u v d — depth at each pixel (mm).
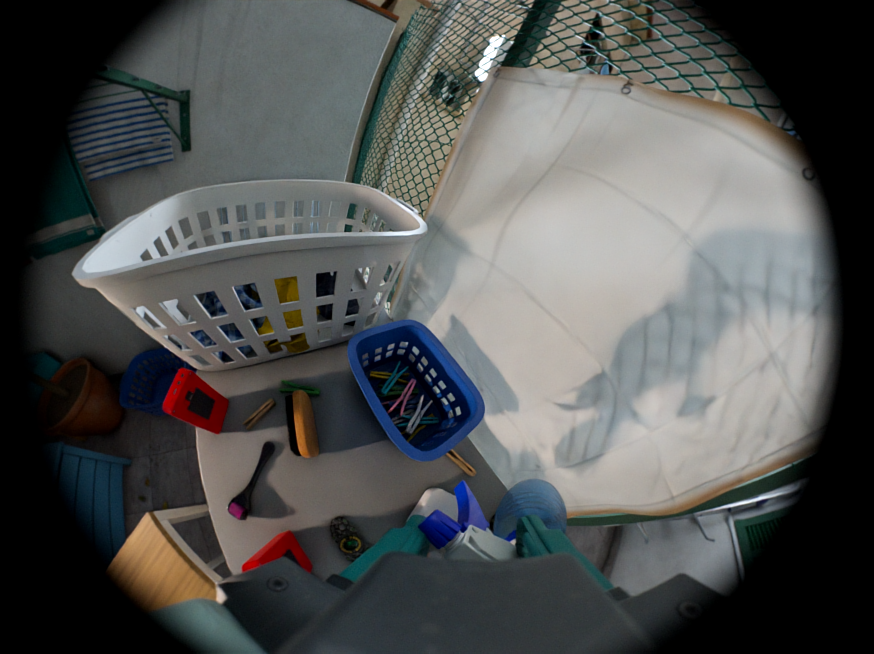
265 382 251
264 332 284
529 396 287
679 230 76
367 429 275
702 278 68
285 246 146
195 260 86
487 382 360
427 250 409
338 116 456
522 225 223
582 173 145
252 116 264
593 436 186
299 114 367
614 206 125
